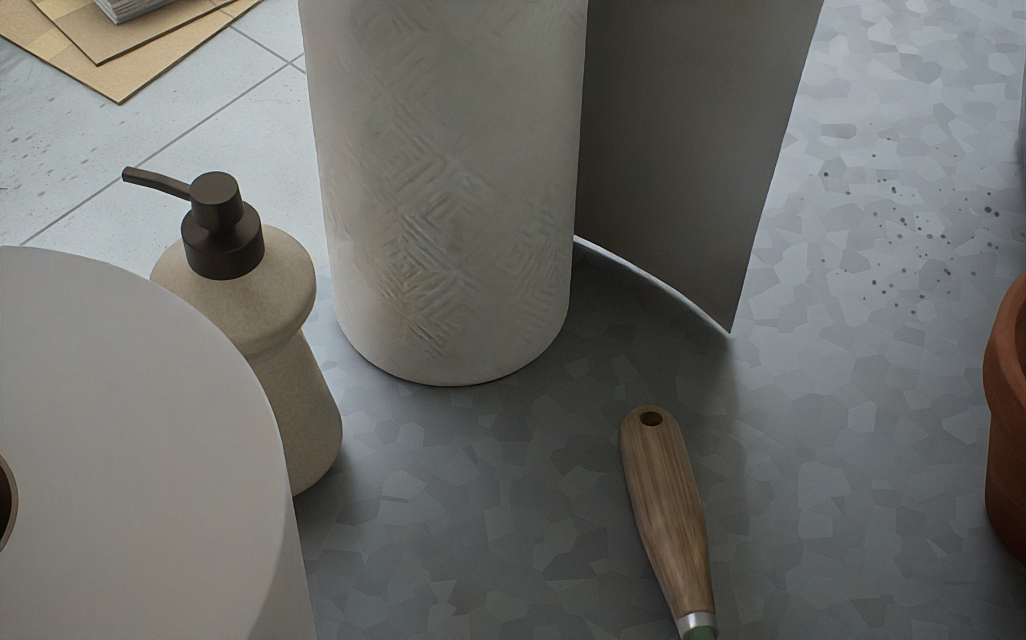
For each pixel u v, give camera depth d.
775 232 0.810
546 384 0.739
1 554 0.379
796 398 0.738
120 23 2.179
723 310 0.755
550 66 0.606
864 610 0.664
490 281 0.681
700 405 0.734
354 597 0.661
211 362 0.421
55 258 0.444
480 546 0.679
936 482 0.708
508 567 0.673
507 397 0.734
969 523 0.694
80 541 0.382
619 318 0.768
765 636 0.654
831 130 0.862
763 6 0.624
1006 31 0.924
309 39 0.613
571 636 0.652
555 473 0.706
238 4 2.227
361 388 0.735
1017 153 0.854
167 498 0.392
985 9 0.937
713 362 0.751
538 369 0.745
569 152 0.664
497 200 0.643
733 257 0.726
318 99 0.632
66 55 2.143
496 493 0.698
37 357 0.420
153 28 2.176
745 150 0.680
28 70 2.131
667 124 0.705
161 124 2.067
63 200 1.970
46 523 0.385
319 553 0.675
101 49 2.143
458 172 0.625
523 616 0.657
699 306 0.771
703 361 0.751
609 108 0.722
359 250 0.681
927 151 0.853
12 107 2.081
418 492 0.697
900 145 0.856
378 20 0.568
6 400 0.410
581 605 0.662
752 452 0.717
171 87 2.116
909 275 0.792
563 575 0.671
